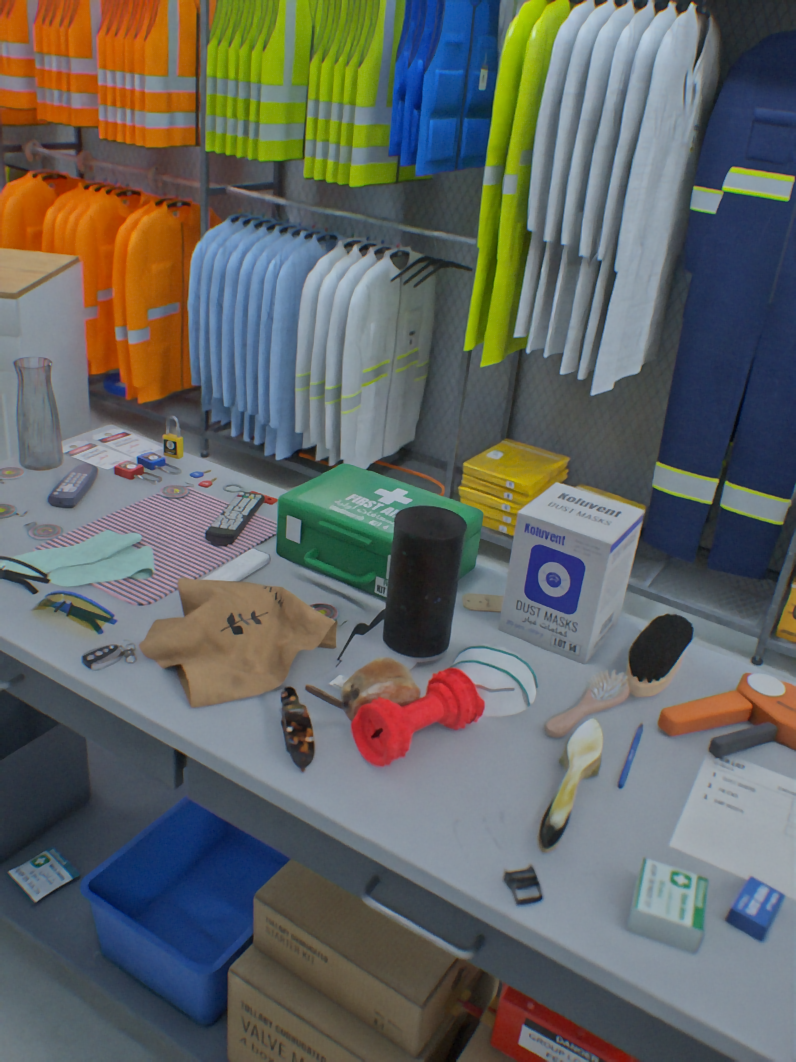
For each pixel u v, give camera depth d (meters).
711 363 2.937
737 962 0.962
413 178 3.313
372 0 2.876
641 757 1.233
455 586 1.327
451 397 3.797
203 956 1.673
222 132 3.259
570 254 2.774
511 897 1.009
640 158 2.499
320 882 1.416
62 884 1.775
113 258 3.896
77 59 3.490
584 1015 1.012
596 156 2.551
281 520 1.571
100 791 2.007
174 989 1.550
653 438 3.409
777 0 2.735
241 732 1.202
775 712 1.287
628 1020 0.980
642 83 2.467
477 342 3.046
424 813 1.107
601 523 1.368
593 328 2.771
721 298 2.849
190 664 1.257
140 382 3.877
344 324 3.249
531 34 2.560
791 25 2.716
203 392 3.673
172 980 1.539
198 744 1.175
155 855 1.731
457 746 1.218
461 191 3.464
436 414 3.864
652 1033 0.969
